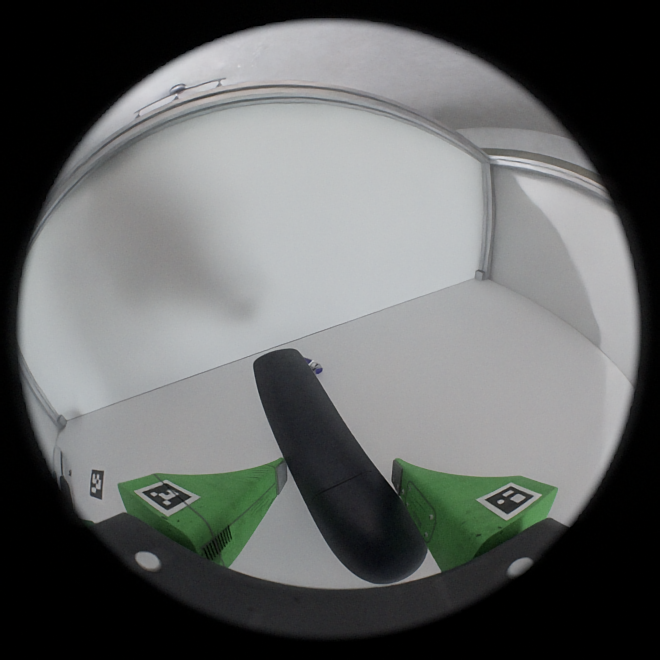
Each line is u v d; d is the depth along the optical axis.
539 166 0.186
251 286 0.346
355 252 0.403
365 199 0.350
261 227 0.302
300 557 0.106
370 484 0.086
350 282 0.434
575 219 0.167
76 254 0.117
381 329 0.441
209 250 0.280
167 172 0.170
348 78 0.528
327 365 0.366
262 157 0.234
